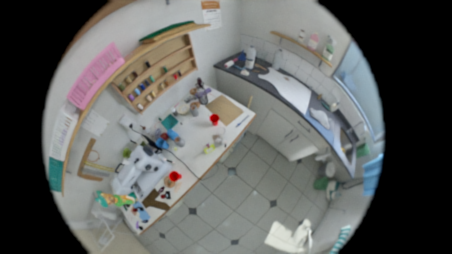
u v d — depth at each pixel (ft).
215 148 2.378
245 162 4.569
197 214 3.830
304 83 2.527
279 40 1.981
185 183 2.131
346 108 1.431
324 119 1.841
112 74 0.746
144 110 2.125
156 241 3.116
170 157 2.390
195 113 2.607
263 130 4.136
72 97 0.379
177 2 0.746
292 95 2.304
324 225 1.871
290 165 4.211
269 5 0.957
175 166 2.296
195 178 2.160
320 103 2.159
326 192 3.082
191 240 3.242
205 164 2.261
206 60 2.739
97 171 1.674
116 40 0.685
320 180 3.092
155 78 1.971
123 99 1.645
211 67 3.122
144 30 0.941
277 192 3.827
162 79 2.140
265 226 3.227
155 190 2.079
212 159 2.290
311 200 3.214
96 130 1.340
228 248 2.931
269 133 3.957
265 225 3.250
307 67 1.984
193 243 3.163
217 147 2.383
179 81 2.617
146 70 1.590
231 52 3.192
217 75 3.507
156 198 2.014
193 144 2.463
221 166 4.612
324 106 2.064
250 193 4.009
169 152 2.440
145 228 1.661
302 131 2.478
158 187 2.122
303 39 1.238
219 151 2.344
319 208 2.826
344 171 2.386
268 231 3.072
